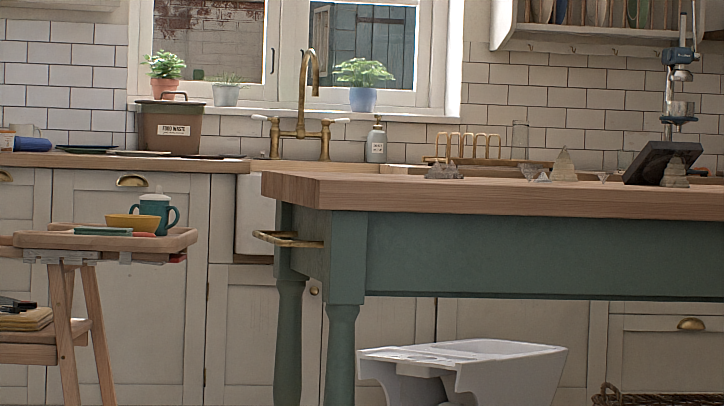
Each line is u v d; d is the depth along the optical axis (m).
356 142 6.650
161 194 4.334
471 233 4.102
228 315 5.985
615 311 6.262
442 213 4.086
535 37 6.786
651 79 6.881
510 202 4.063
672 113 6.408
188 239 4.184
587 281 4.165
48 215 5.839
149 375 5.938
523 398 5.311
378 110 6.881
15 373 5.846
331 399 4.036
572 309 6.226
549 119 6.802
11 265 5.829
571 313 6.226
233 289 5.985
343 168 6.407
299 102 6.499
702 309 6.330
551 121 6.804
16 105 6.385
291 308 4.637
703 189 4.397
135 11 6.672
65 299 3.992
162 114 6.268
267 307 6.011
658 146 4.477
